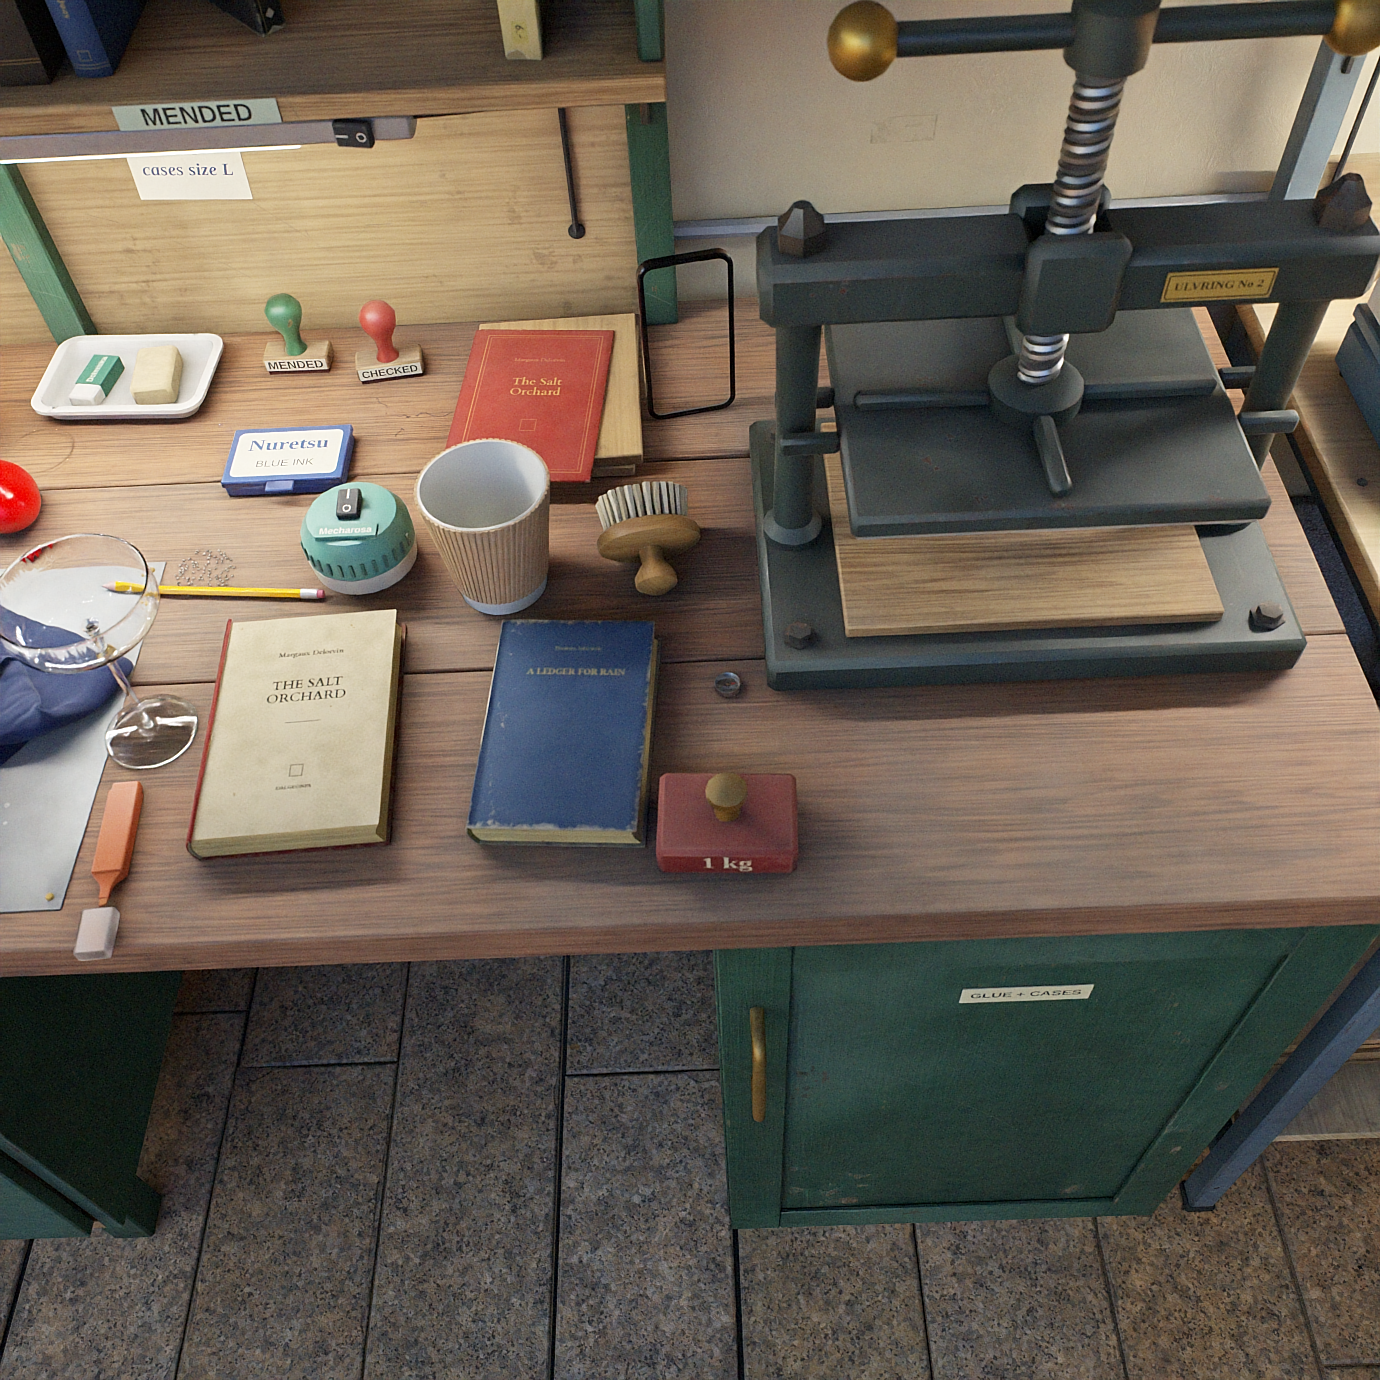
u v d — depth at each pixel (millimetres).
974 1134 1267
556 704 971
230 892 913
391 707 998
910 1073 1139
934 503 893
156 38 926
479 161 1162
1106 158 797
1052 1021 1057
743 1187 1363
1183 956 955
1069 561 1006
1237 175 1244
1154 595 981
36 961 905
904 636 983
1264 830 908
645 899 896
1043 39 737
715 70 1153
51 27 894
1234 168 1238
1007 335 992
